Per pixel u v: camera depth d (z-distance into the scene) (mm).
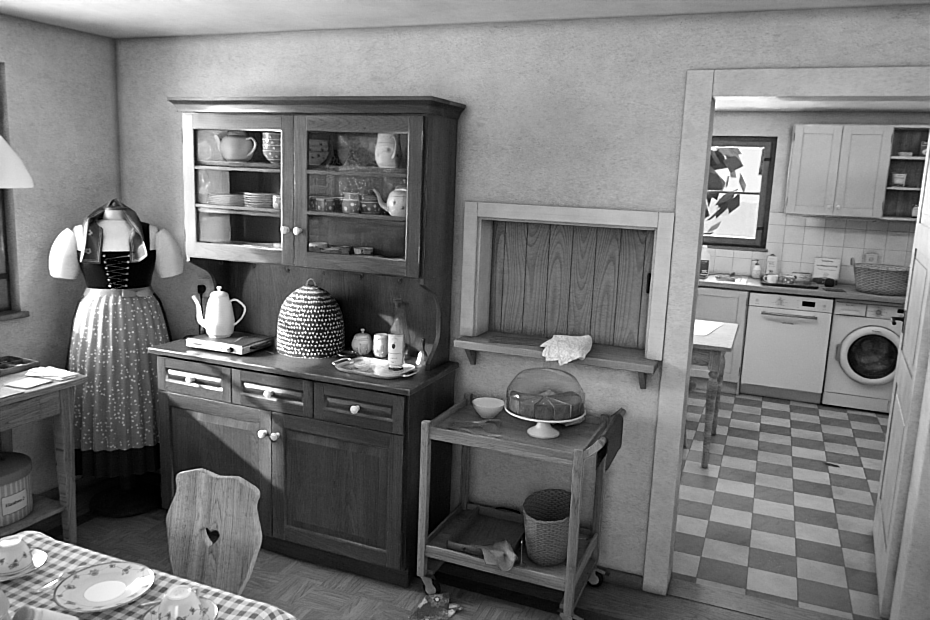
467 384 3267
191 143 3266
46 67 3421
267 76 3435
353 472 2993
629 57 2806
